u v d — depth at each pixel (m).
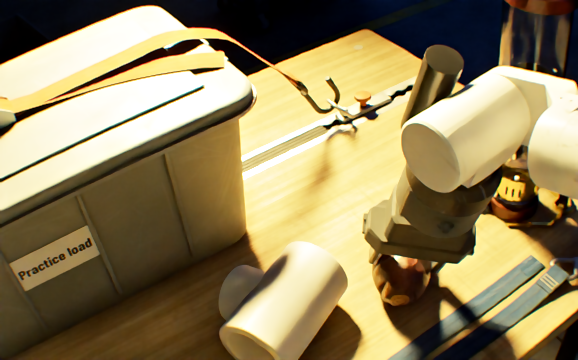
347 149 0.955
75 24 3.298
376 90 1.064
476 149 0.480
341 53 1.166
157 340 0.730
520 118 0.503
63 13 3.445
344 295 0.753
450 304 0.724
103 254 0.706
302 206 0.874
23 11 3.582
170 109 0.671
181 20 3.142
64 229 0.656
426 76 0.520
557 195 0.807
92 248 0.693
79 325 0.756
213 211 0.770
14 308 0.678
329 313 0.694
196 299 0.772
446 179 0.492
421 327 0.705
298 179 0.916
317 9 3.064
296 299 0.657
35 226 0.631
